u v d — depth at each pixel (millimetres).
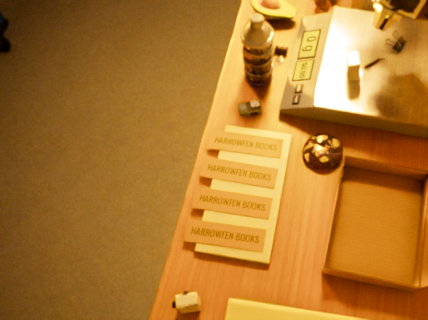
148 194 1927
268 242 877
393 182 939
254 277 861
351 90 961
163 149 2016
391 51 1004
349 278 853
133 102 2118
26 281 1775
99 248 1830
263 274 864
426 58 996
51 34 2285
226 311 832
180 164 1985
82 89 2147
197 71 2191
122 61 2215
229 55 1078
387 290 851
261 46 918
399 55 999
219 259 876
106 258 1813
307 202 924
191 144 2026
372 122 964
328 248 841
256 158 952
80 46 2253
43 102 2117
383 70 983
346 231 896
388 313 834
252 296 847
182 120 2077
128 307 1734
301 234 896
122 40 2269
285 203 923
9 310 1729
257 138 970
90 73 2186
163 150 2014
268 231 886
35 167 1979
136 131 2053
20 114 2090
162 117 2084
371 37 1020
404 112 939
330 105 945
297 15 1130
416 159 965
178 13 2342
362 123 974
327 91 960
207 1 2377
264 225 891
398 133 982
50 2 2373
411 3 821
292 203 923
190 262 873
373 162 919
